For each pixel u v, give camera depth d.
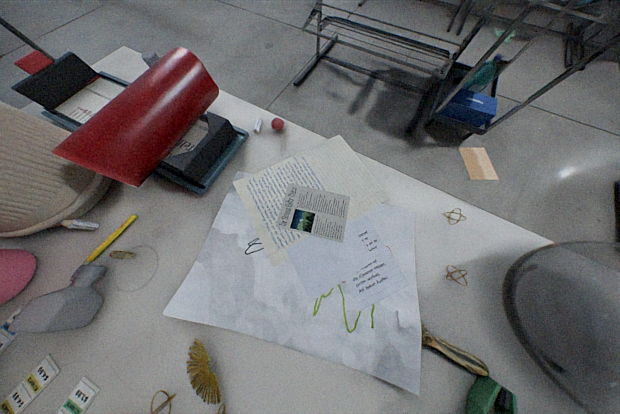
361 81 1.593
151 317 0.190
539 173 1.240
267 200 0.240
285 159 0.266
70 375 0.172
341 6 2.088
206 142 0.219
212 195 0.244
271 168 0.259
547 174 1.237
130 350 0.179
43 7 2.047
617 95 1.540
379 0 2.145
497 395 0.156
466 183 1.207
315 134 0.285
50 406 0.163
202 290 0.197
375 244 0.219
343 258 0.211
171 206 0.238
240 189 0.243
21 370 0.173
